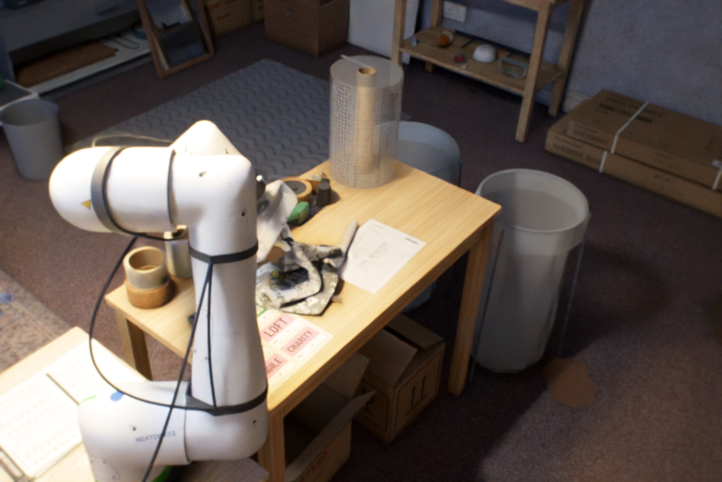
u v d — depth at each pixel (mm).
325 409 2167
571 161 3603
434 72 4321
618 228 3185
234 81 4120
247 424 1222
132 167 1066
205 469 1420
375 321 1654
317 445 1877
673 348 2632
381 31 4433
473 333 2287
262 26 4749
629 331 2690
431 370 2269
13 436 1450
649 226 3206
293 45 4494
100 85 4022
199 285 1148
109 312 2657
